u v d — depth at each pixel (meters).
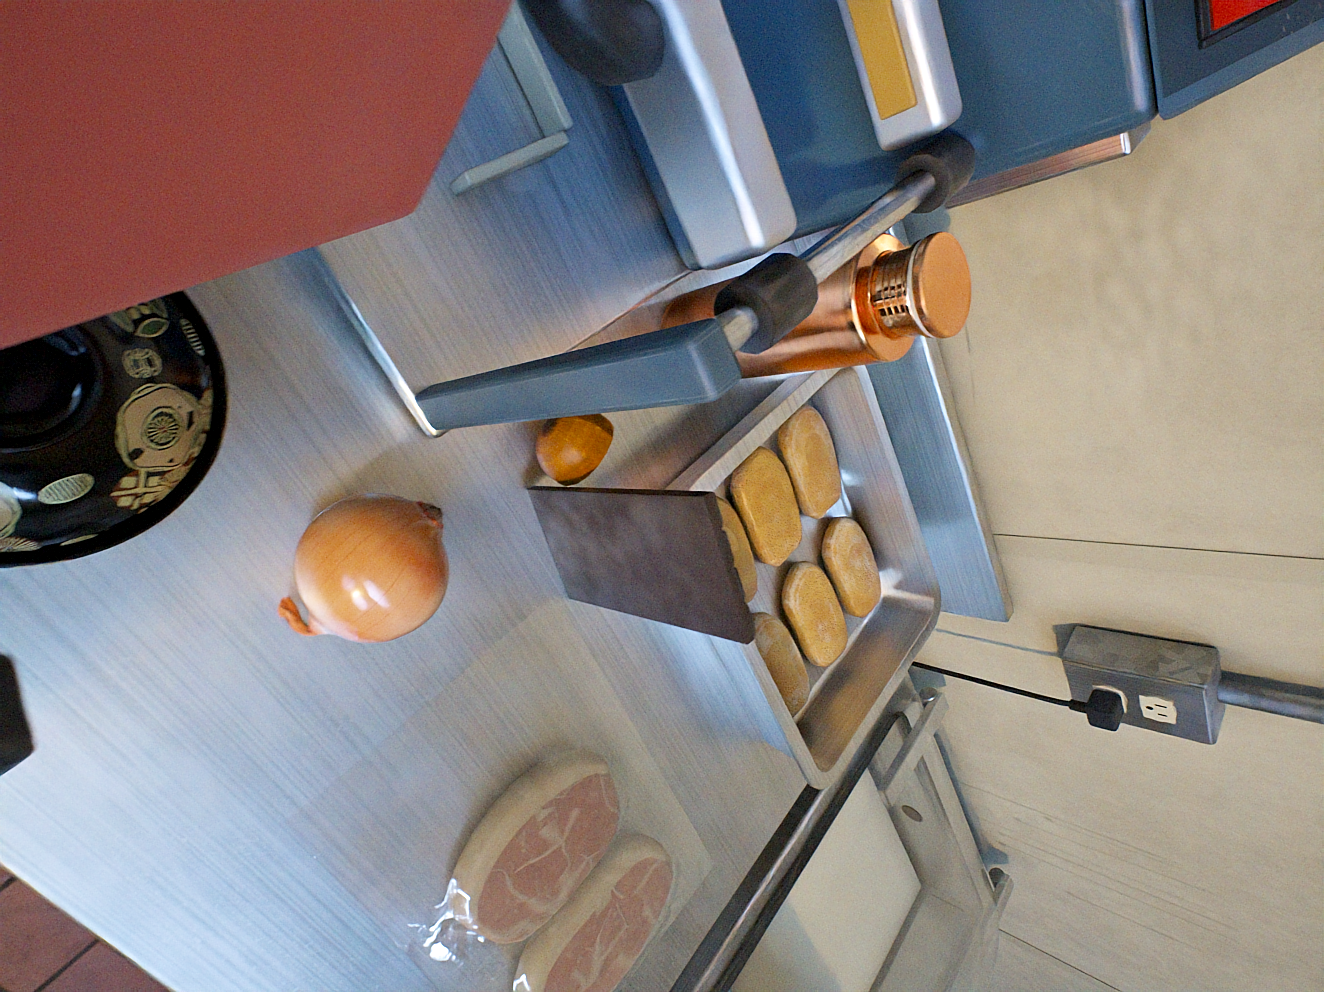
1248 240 0.444
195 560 0.345
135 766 0.332
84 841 0.321
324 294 0.379
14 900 0.965
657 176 0.476
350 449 0.391
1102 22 0.279
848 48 0.347
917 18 0.282
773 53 0.373
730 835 0.614
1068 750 0.842
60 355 0.231
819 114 0.377
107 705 0.324
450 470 0.430
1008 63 0.307
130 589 0.328
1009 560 0.727
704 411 0.573
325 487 0.383
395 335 0.380
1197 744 0.709
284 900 0.377
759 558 0.612
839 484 0.664
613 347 0.242
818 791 0.774
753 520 0.586
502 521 0.455
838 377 0.618
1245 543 0.558
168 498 0.278
